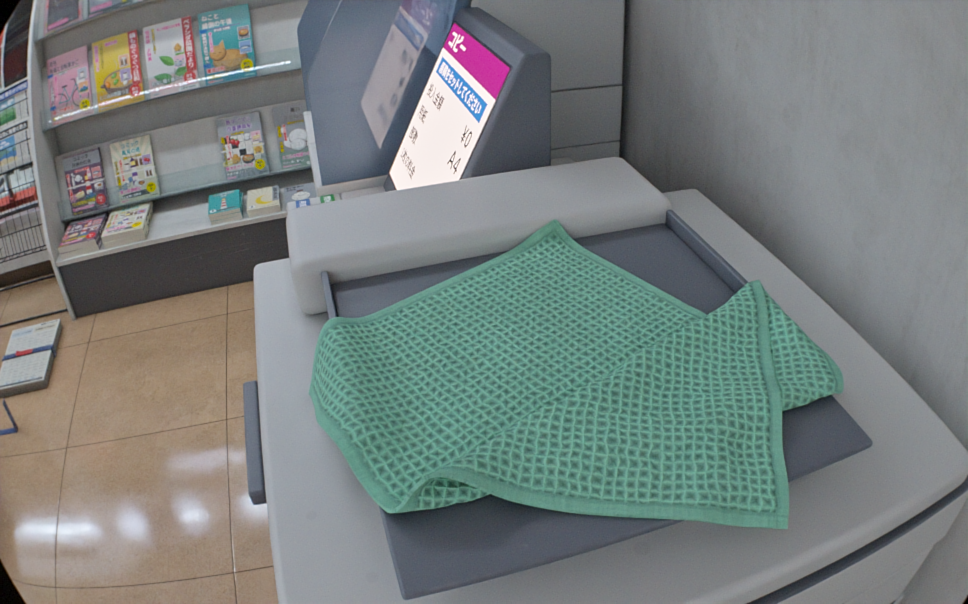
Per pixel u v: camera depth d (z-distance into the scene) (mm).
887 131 734
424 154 1123
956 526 681
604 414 565
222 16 2500
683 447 535
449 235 788
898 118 709
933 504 564
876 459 575
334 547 530
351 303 730
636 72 1333
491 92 944
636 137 1397
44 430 2056
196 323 2559
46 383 2242
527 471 519
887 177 753
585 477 518
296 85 2824
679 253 793
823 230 899
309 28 1548
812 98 859
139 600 1549
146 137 2607
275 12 2575
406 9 1166
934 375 724
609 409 569
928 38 616
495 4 1207
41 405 2161
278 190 2757
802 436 551
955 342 681
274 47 2621
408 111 1272
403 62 1218
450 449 555
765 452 535
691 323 648
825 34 796
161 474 1930
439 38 1213
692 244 799
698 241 784
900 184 733
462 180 900
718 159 1124
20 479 1852
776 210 998
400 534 490
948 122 626
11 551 1577
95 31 2389
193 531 1760
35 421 2090
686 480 515
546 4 1233
